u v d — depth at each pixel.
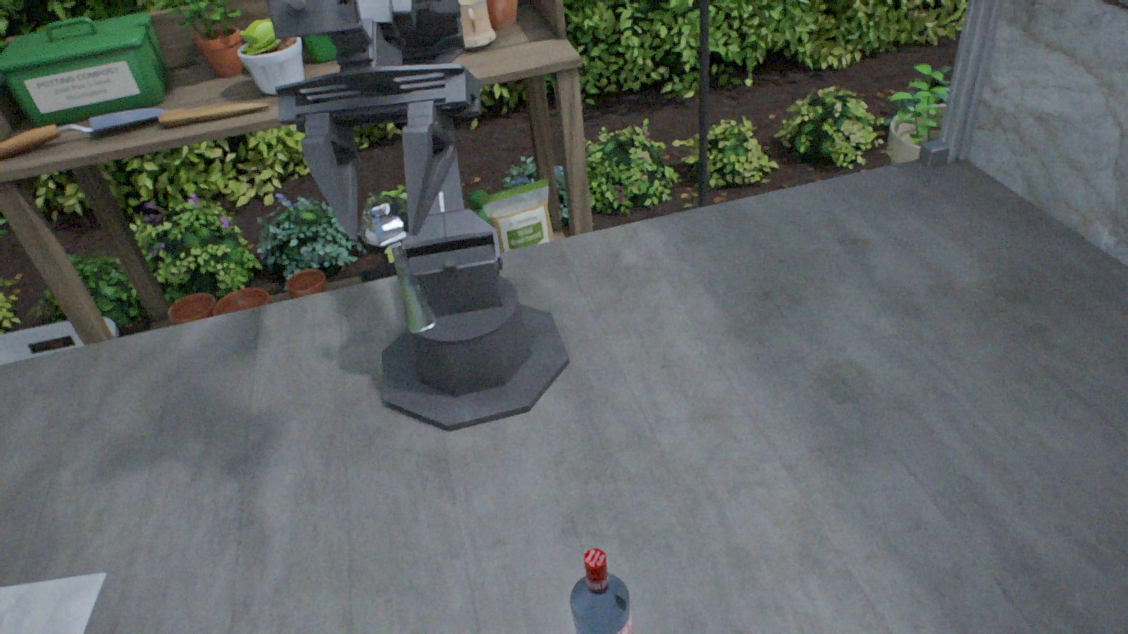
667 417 0.801
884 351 0.843
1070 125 0.945
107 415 0.895
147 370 0.952
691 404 0.812
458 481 0.764
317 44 1.643
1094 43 0.886
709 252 1.022
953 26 3.546
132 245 1.921
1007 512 0.672
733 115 3.067
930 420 0.761
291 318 1.005
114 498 0.793
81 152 1.430
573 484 0.746
